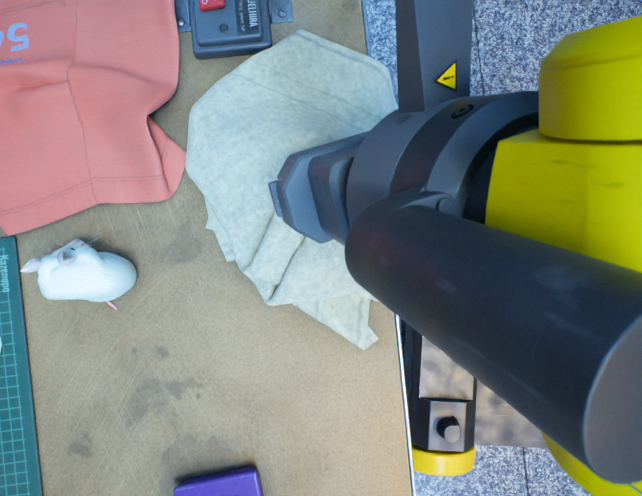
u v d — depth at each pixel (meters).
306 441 0.408
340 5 0.423
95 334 0.411
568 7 1.201
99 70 0.396
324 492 0.407
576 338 0.067
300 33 0.414
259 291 0.396
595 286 0.071
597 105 0.087
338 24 0.422
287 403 0.409
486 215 0.129
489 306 0.084
